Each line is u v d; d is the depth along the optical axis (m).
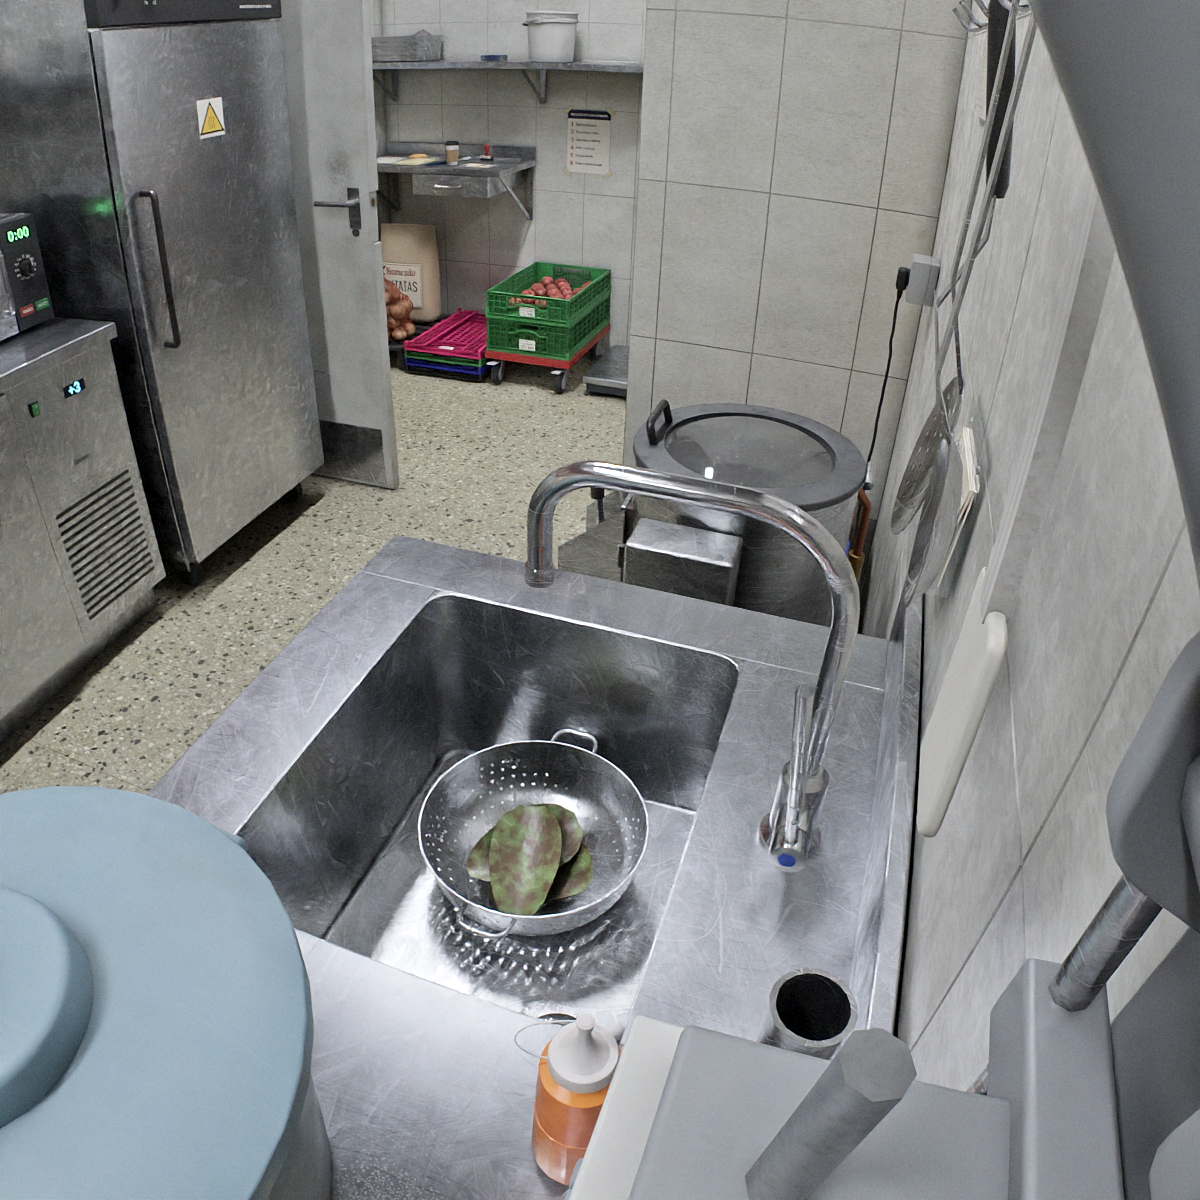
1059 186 0.573
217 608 2.529
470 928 0.911
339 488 3.158
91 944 0.412
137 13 1.727
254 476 2.647
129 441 2.178
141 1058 0.365
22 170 1.919
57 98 1.775
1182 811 0.111
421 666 1.123
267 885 0.471
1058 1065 0.179
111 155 1.820
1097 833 0.302
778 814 0.746
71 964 0.378
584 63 3.446
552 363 3.862
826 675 0.680
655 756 1.153
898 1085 0.127
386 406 2.962
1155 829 0.118
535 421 3.685
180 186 2.036
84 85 1.736
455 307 4.547
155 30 1.794
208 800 0.811
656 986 0.671
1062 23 0.051
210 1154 0.335
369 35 2.306
